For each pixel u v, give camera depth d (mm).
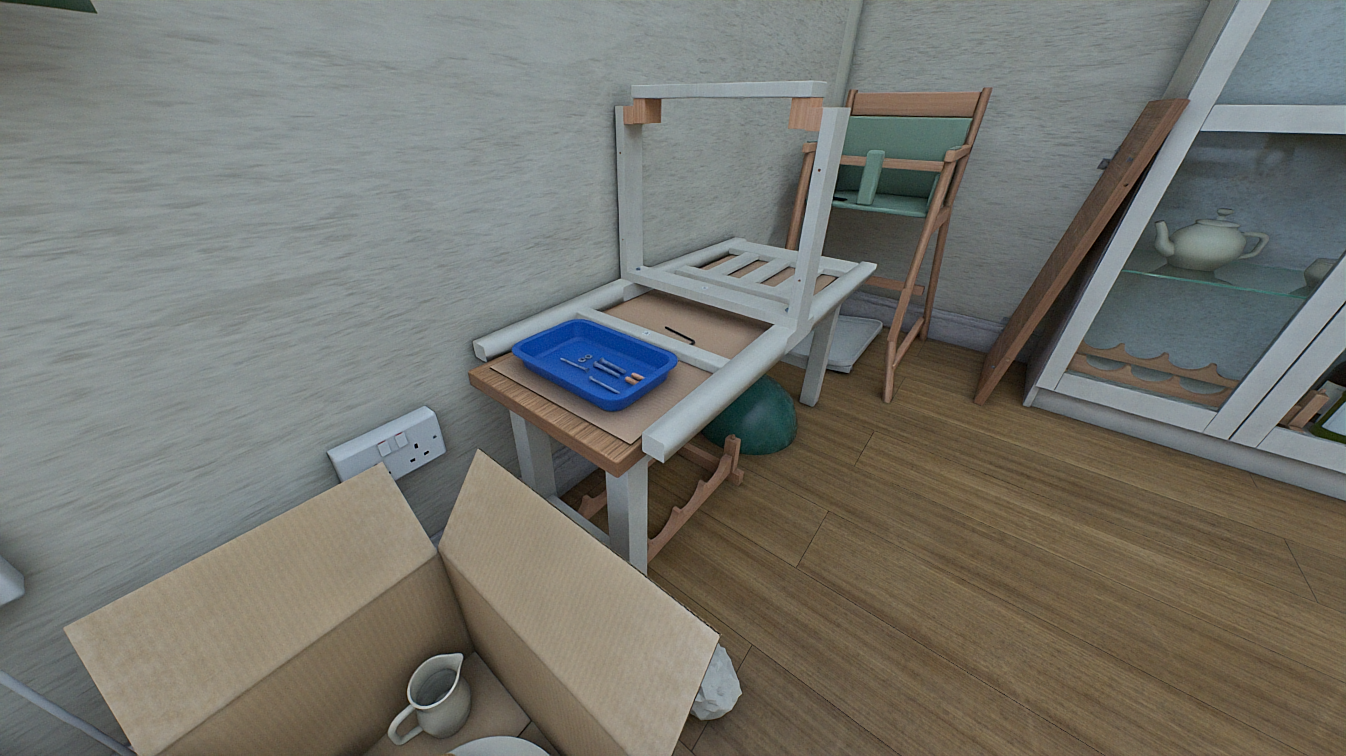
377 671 600
